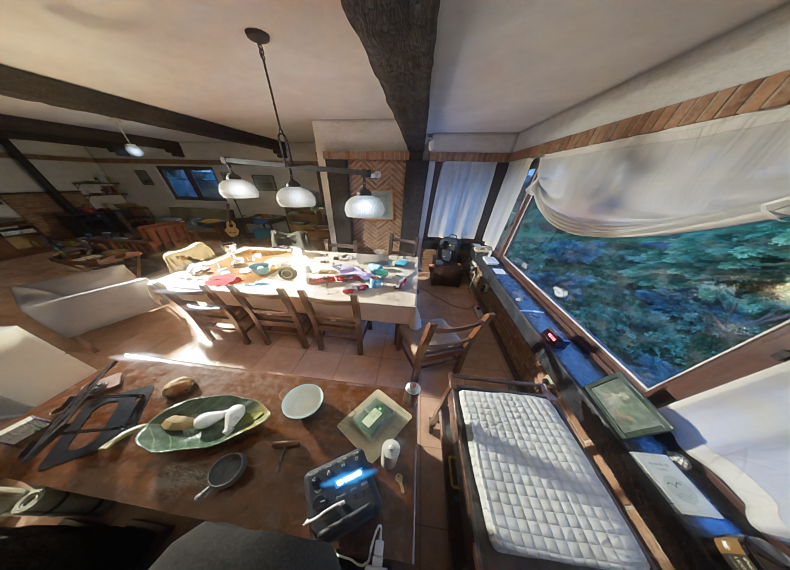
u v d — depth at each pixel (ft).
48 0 2.821
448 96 4.501
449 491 2.713
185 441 2.290
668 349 6.938
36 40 3.690
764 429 1.841
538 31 2.504
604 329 8.149
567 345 3.955
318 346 6.406
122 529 2.741
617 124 3.642
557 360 3.750
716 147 2.427
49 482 2.034
